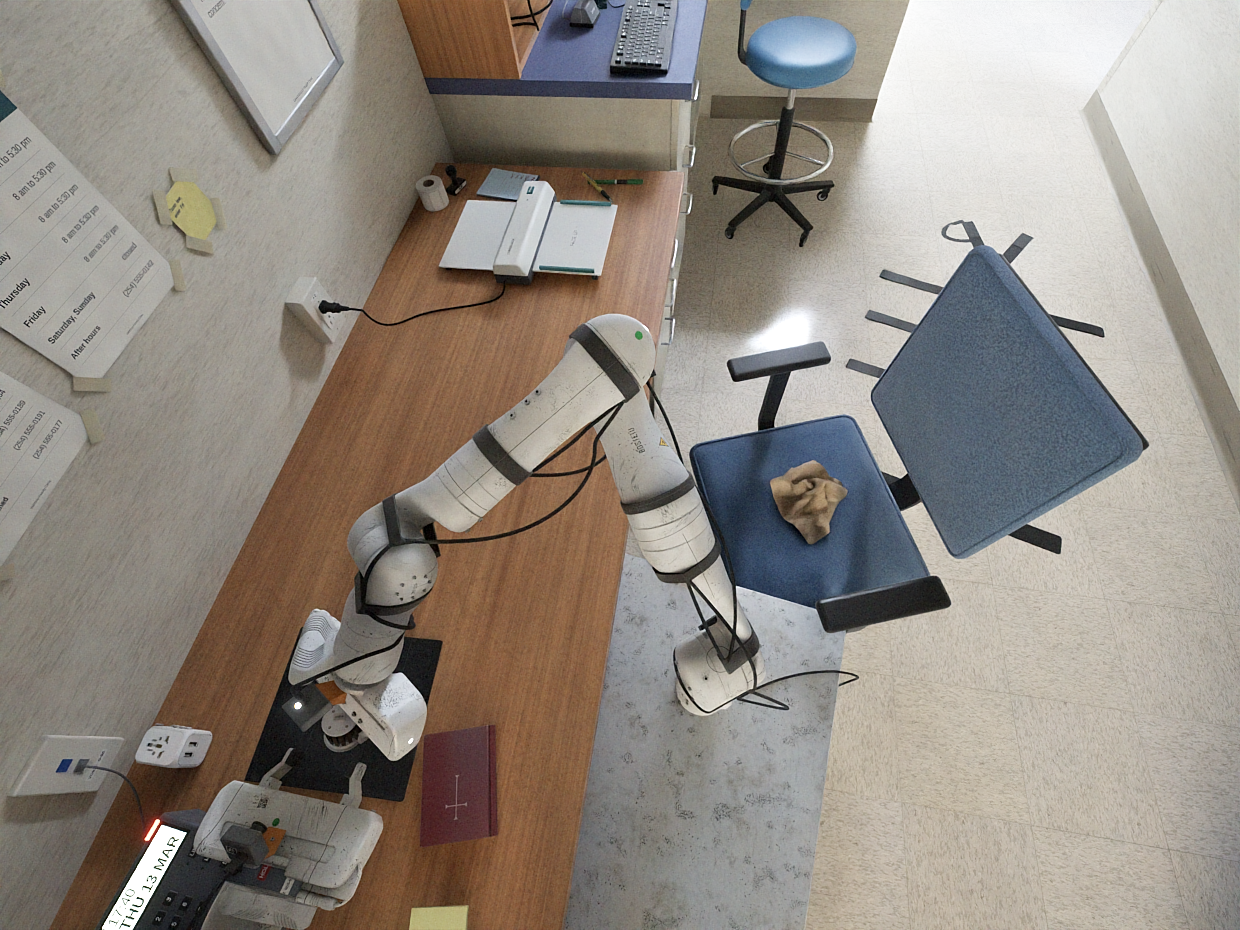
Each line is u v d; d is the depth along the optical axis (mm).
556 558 934
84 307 692
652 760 912
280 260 1001
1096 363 1932
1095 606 1546
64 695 721
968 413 972
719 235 2364
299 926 543
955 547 1058
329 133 1088
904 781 1376
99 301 708
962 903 1256
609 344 548
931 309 1028
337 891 580
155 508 817
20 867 693
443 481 545
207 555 915
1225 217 1815
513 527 966
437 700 837
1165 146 2095
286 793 635
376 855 747
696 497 633
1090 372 791
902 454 1175
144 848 708
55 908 739
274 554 970
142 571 808
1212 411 1781
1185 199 1978
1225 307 1780
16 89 605
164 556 839
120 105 710
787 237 2332
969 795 1353
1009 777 1366
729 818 867
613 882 837
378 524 550
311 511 1006
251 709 848
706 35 2476
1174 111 2071
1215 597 1537
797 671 963
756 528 1230
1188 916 1222
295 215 1024
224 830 613
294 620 911
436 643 874
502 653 864
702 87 2670
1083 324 2012
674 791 889
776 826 858
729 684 665
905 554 1186
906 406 1127
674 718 940
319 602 923
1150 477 1718
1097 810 1323
